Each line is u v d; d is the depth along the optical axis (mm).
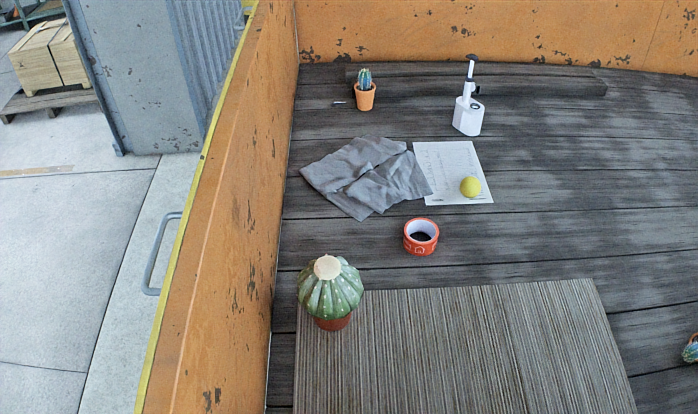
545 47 1872
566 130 1583
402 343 1036
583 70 1799
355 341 1043
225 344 682
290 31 1648
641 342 996
